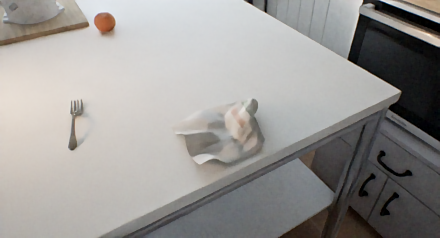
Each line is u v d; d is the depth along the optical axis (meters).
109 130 0.668
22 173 0.583
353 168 0.927
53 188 0.557
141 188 0.555
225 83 0.794
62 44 0.956
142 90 0.775
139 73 0.832
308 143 0.664
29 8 1.009
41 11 1.031
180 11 1.135
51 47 0.943
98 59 0.888
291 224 1.021
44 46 0.948
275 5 1.747
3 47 0.946
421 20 0.819
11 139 0.651
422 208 0.980
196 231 1.007
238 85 0.786
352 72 0.825
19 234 0.492
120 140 0.645
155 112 0.711
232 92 0.765
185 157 0.608
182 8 1.155
